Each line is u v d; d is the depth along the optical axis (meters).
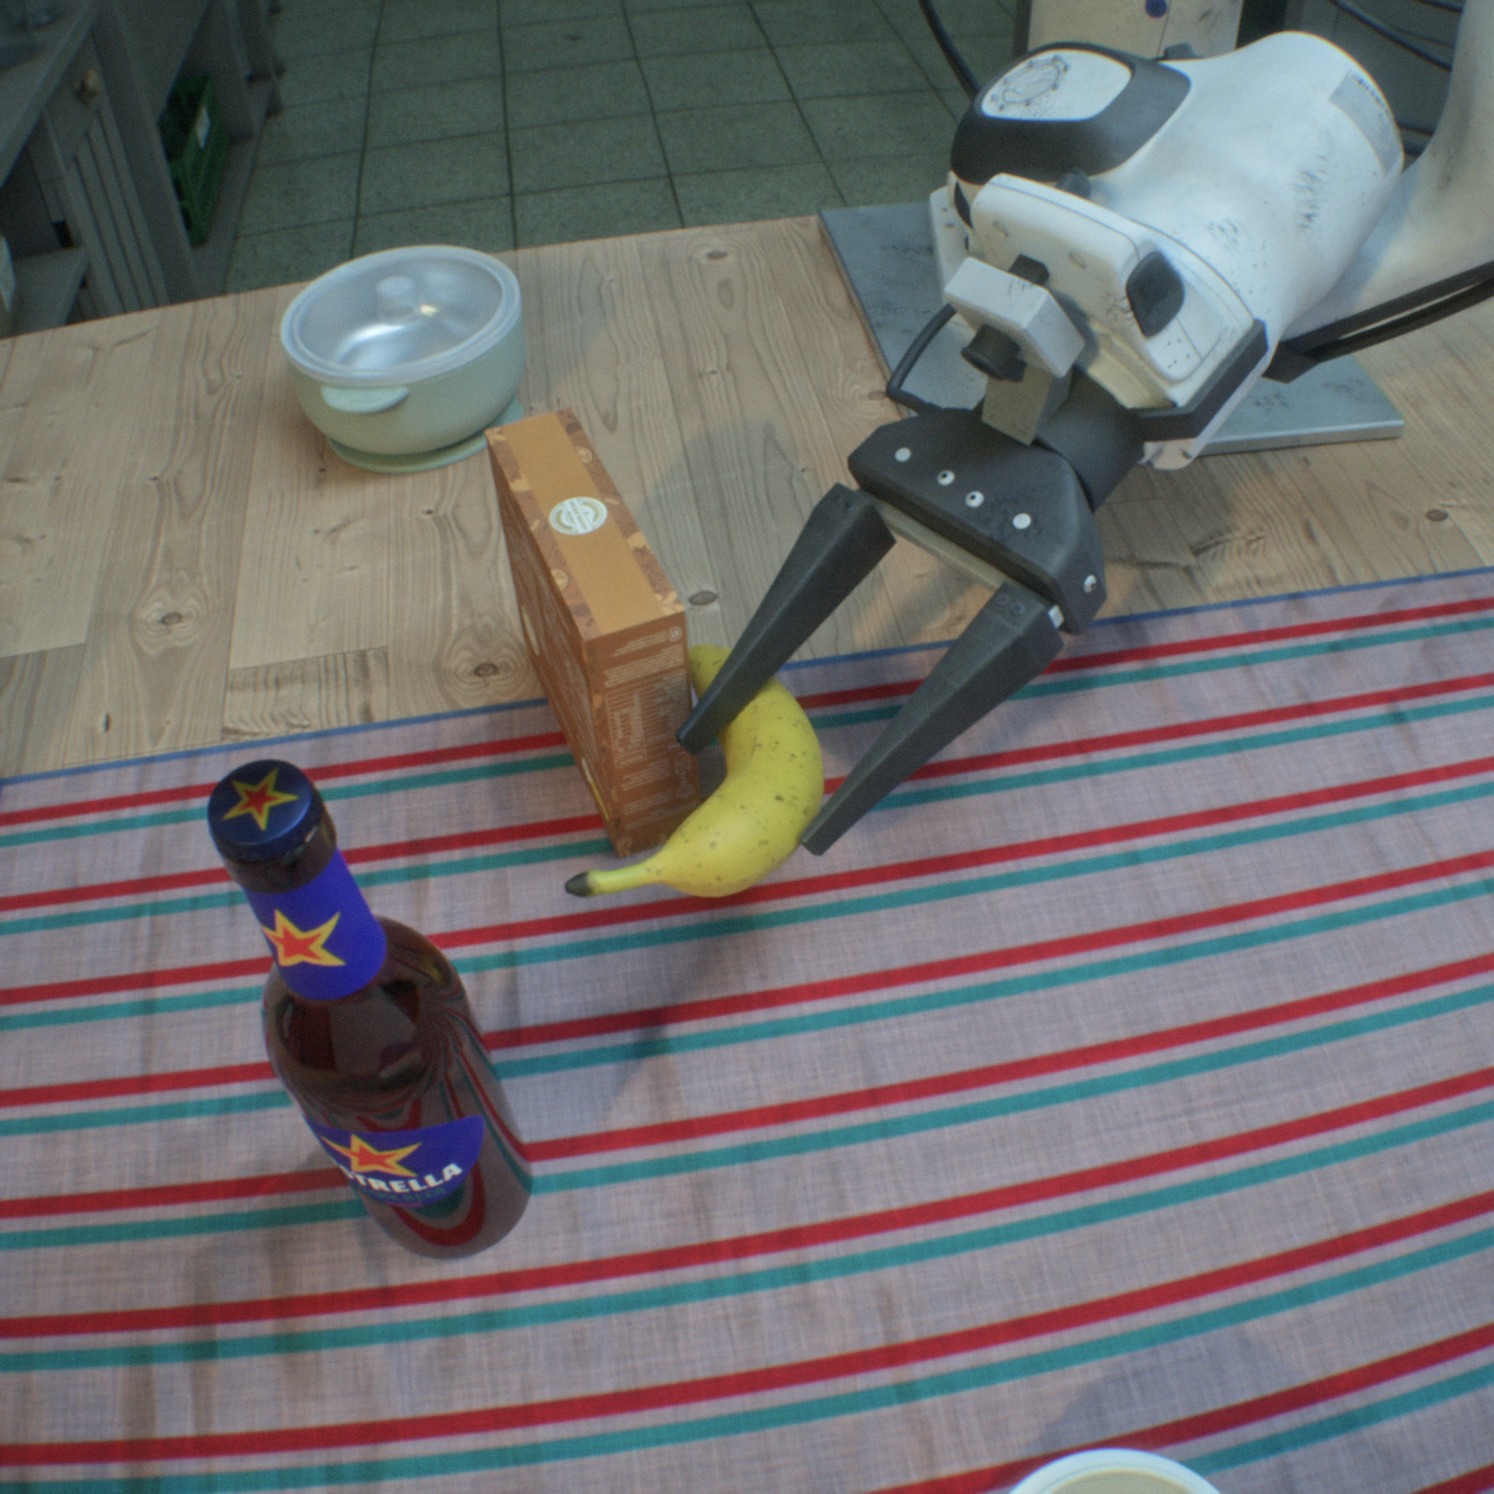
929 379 0.778
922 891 0.569
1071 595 0.471
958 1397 0.435
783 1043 0.525
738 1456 0.423
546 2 3.275
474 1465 0.420
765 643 0.511
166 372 0.828
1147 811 0.593
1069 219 0.434
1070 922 0.557
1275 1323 0.445
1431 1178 0.477
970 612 0.674
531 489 0.539
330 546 0.714
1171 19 0.640
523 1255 0.470
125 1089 0.510
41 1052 0.520
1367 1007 0.526
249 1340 0.447
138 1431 0.422
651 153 2.680
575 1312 0.456
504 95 2.896
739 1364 0.444
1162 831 0.586
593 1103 0.509
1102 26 0.652
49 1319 0.447
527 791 0.606
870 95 2.849
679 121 2.776
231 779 0.320
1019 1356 0.443
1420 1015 0.522
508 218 2.521
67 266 1.501
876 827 0.590
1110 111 0.505
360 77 3.010
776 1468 0.420
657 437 0.766
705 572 0.695
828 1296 0.460
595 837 0.589
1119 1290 0.457
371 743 0.625
